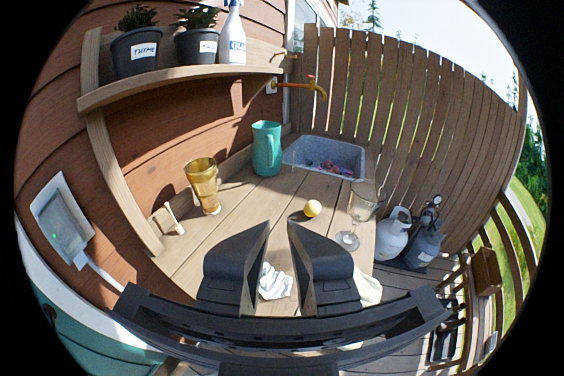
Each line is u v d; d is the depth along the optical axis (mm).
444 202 941
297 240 98
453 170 798
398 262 1169
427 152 860
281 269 352
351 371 549
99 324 142
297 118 1041
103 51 100
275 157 608
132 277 330
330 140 1017
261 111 817
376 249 1137
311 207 462
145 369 249
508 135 333
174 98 371
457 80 486
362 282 306
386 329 55
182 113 414
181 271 321
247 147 712
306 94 1042
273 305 282
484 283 352
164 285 462
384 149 1011
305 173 682
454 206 900
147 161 357
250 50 496
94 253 211
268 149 541
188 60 243
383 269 1155
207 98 481
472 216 818
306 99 1062
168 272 312
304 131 1203
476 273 482
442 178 875
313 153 1109
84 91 95
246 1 383
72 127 123
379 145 1014
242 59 378
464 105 541
